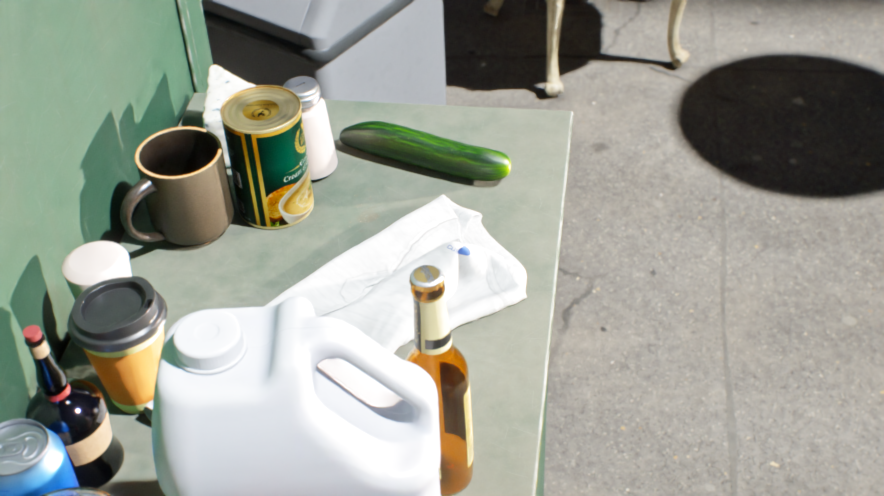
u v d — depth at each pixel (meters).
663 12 3.311
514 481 1.007
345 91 2.180
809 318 2.433
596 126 2.940
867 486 2.127
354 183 1.310
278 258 1.225
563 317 2.463
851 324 2.416
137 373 1.034
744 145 2.859
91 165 1.194
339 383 0.804
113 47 1.228
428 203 1.280
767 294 2.488
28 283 1.078
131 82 1.280
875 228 2.623
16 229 1.049
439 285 0.856
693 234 2.634
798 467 2.162
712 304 2.473
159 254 1.237
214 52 2.253
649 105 2.995
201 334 0.772
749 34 3.211
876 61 3.091
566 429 2.247
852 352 2.360
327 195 1.297
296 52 2.101
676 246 2.608
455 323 1.134
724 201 2.712
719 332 2.414
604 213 2.699
